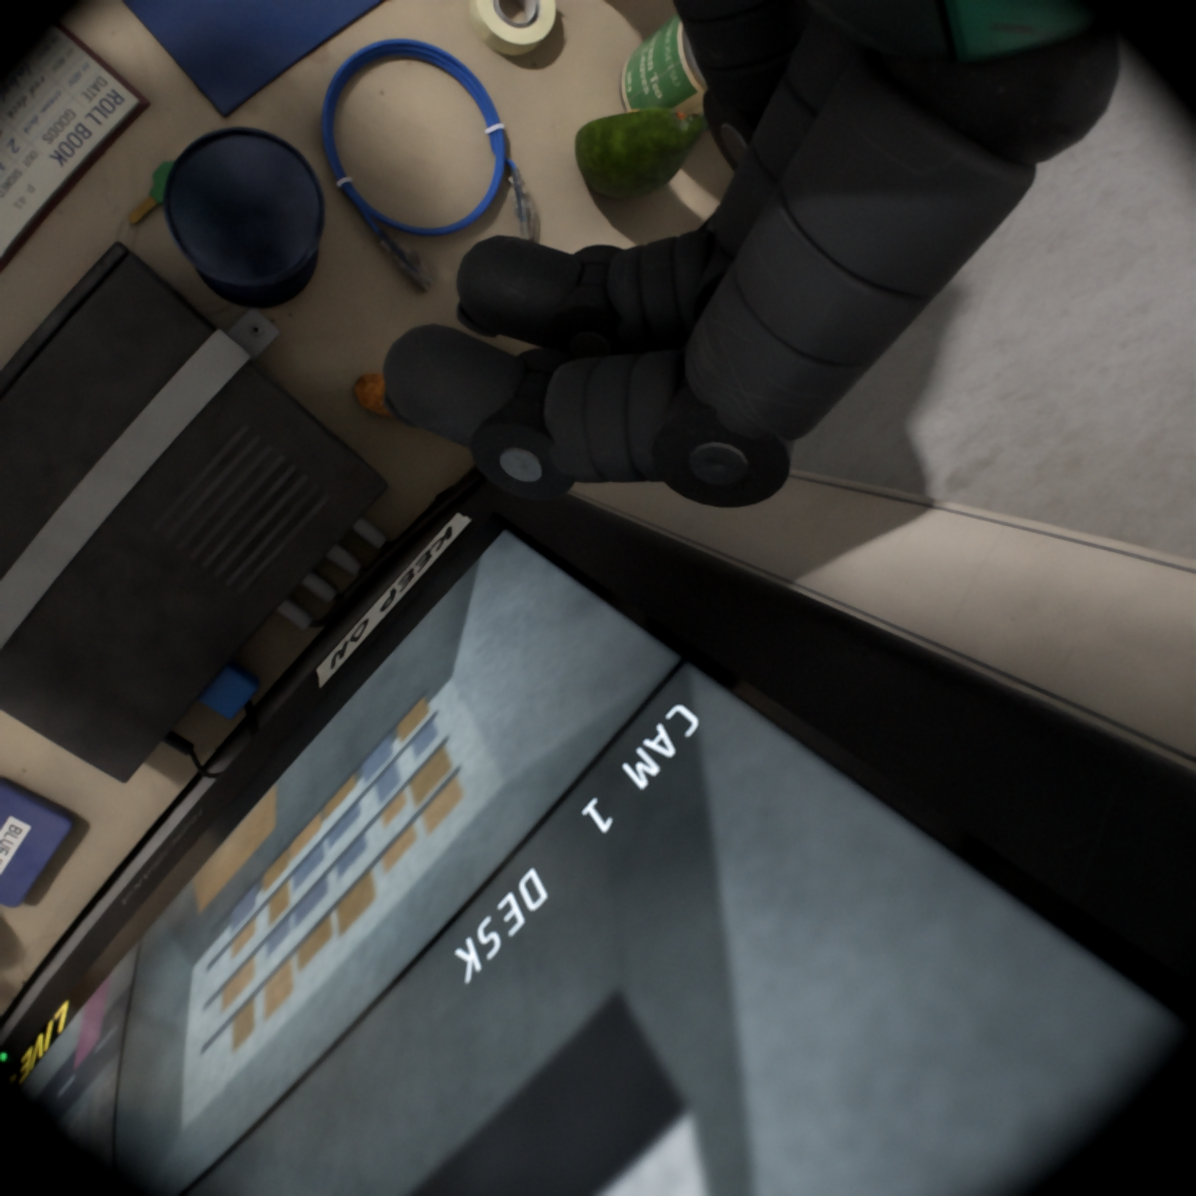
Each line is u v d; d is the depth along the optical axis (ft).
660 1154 0.180
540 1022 0.240
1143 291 0.586
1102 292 0.626
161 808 1.551
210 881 0.529
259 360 1.388
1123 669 0.345
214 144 0.998
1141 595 0.362
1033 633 0.397
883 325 0.253
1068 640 0.378
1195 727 0.300
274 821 0.519
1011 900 0.166
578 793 0.309
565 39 1.436
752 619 0.311
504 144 1.420
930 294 0.241
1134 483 0.479
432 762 0.415
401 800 0.410
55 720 1.272
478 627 0.497
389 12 1.285
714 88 0.350
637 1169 0.181
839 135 0.211
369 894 0.367
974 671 0.226
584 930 0.256
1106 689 0.345
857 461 0.727
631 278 0.386
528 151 1.480
